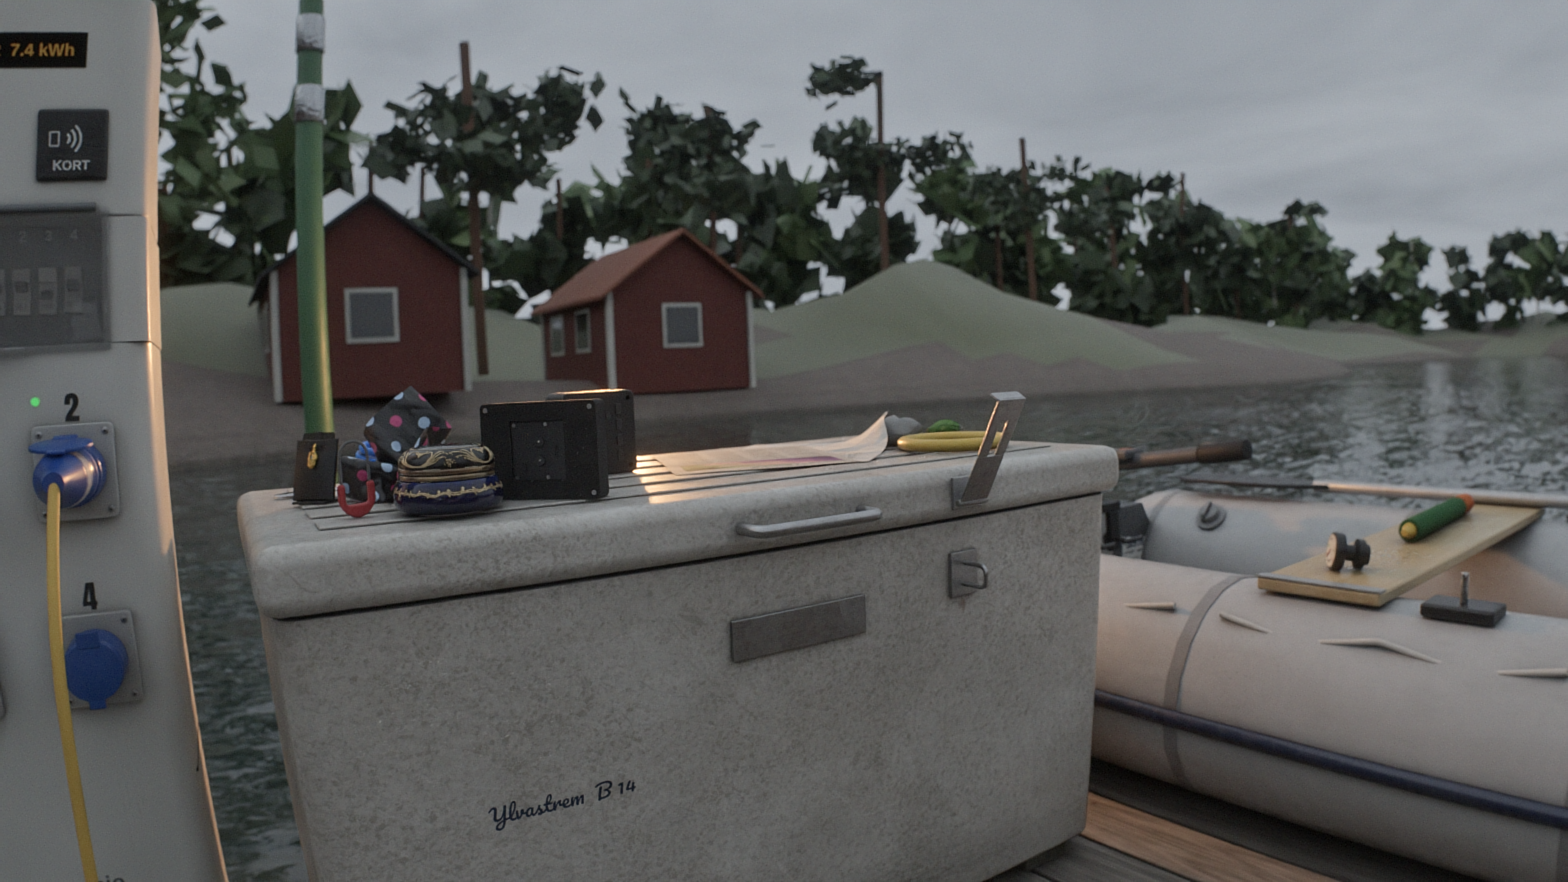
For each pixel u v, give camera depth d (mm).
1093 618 1222
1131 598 1426
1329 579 1236
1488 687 949
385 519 802
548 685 819
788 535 939
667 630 882
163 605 842
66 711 601
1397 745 1008
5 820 738
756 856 947
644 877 876
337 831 717
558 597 822
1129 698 1346
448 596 771
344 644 720
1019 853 1171
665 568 880
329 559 704
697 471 1102
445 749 768
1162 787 1427
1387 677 1051
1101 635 1421
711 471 1093
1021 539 1136
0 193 739
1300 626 1190
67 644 774
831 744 993
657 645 877
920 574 1049
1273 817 1278
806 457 1206
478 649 783
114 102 795
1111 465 1208
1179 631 1321
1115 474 1213
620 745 859
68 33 763
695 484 984
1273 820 1268
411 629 750
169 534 923
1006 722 1140
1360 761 1036
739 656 920
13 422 754
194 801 853
